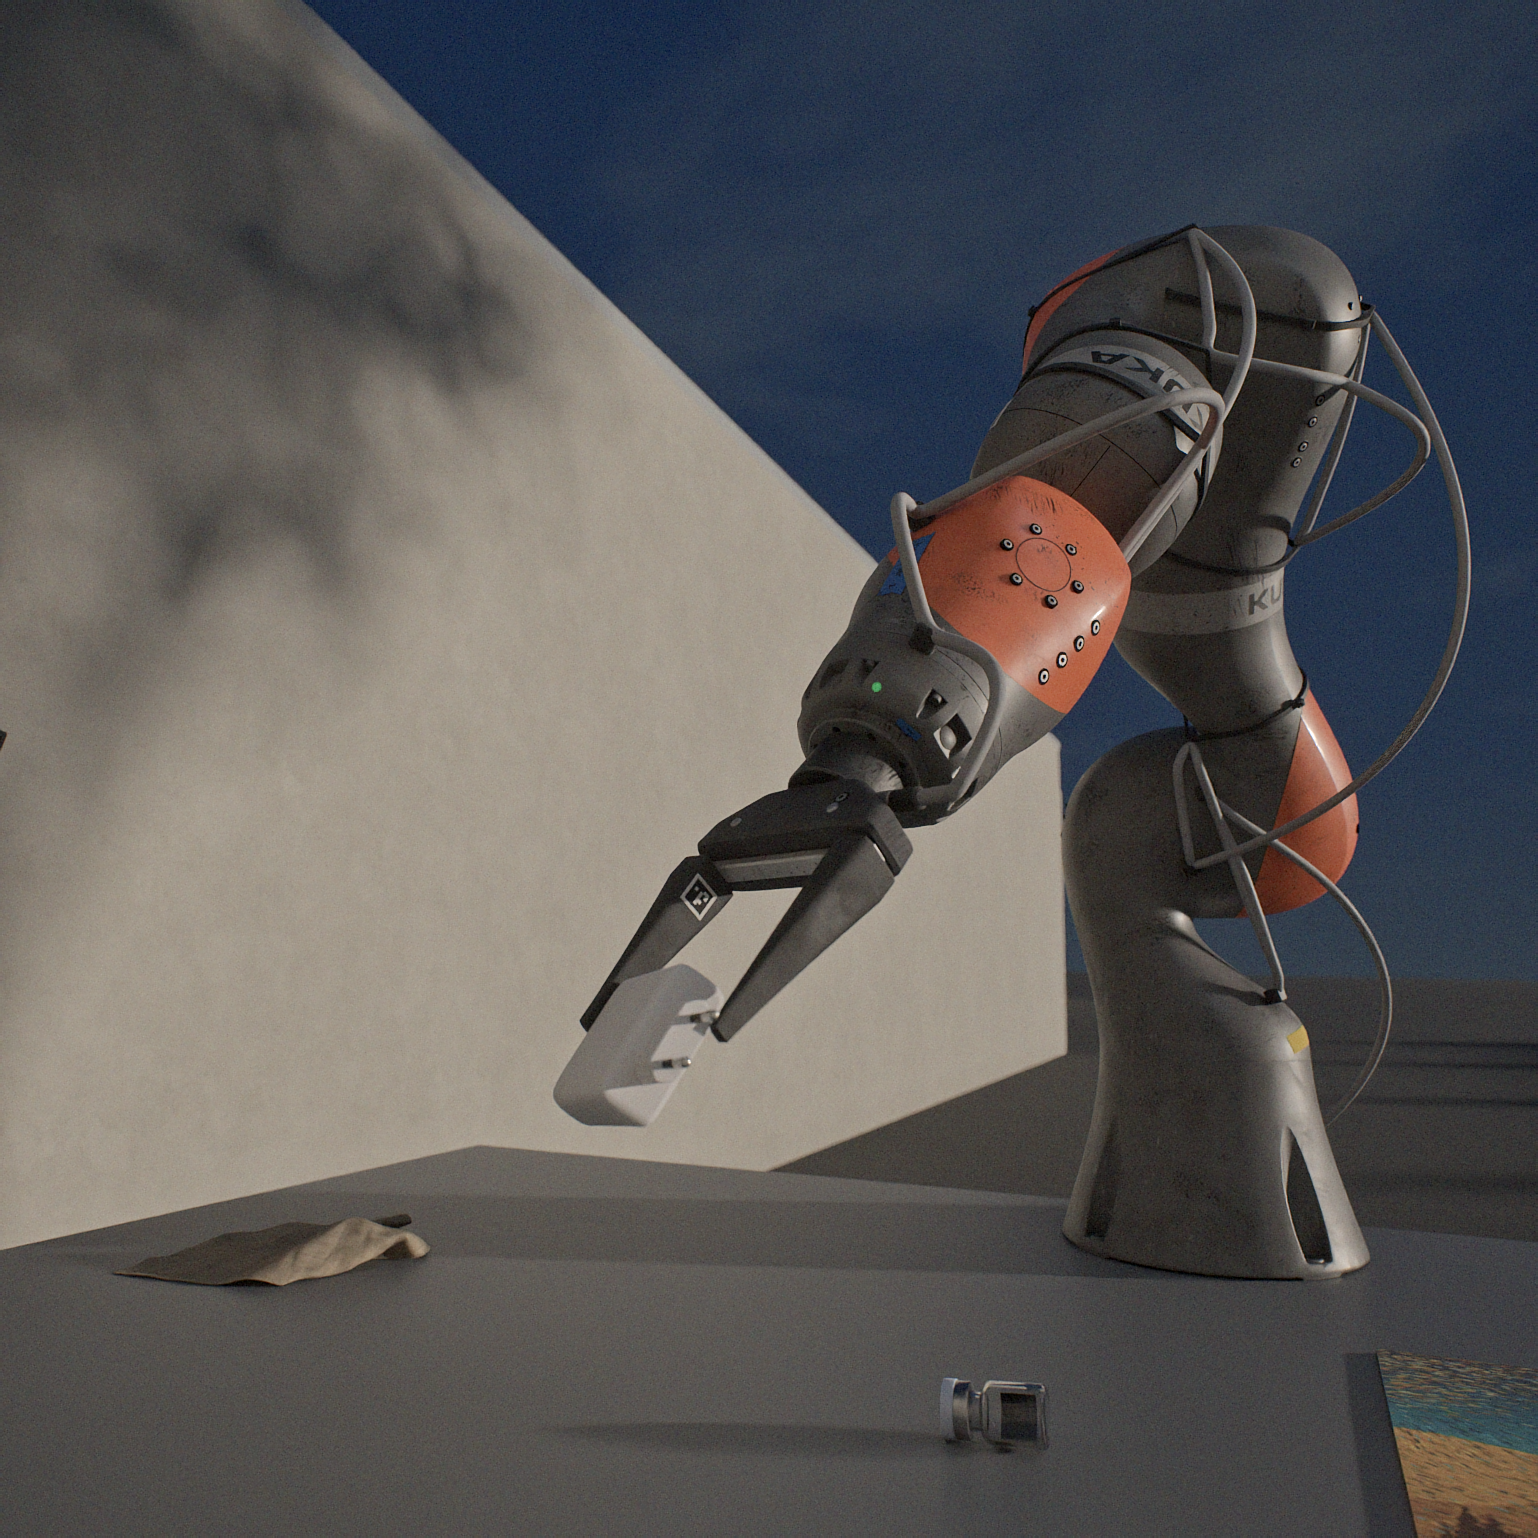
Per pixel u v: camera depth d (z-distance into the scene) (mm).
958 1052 9523
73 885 2619
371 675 3514
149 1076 2772
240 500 3094
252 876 3075
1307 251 810
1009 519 614
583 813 4551
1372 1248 1013
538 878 4256
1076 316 819
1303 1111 966
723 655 5776
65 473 2645
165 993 2821
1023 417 723
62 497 2636
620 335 4981
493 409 4132
